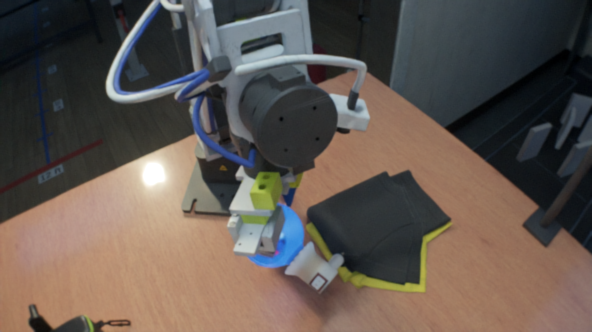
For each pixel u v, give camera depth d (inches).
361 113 13.43
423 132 29.82
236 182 25.89
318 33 108.27
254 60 11.46
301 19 10.64
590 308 18.03
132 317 19.61
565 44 95.64
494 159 61.48
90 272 21.61
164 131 79.48
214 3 10.39
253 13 11.65
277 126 9.79
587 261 20.37
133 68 94.57
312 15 117.49
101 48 109.93
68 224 24.25
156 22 120.19
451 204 24.63
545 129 56.31
